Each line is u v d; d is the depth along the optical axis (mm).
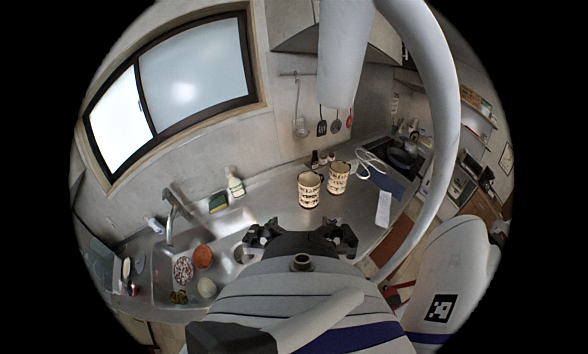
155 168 386
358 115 851
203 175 565
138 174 326
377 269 897
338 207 569
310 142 793
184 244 550
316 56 457
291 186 699
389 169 728
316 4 94
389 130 1219
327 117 736
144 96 224
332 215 542
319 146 850
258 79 449
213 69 369
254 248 129
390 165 753
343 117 796
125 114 188
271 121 594
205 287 423
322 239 99
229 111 502
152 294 182
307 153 835
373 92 773
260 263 56
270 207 606
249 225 730
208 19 158
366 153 870
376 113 945
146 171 356
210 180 602
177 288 374
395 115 1155
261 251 129
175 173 468
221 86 443
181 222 547
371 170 729
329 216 540
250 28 270
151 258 337
